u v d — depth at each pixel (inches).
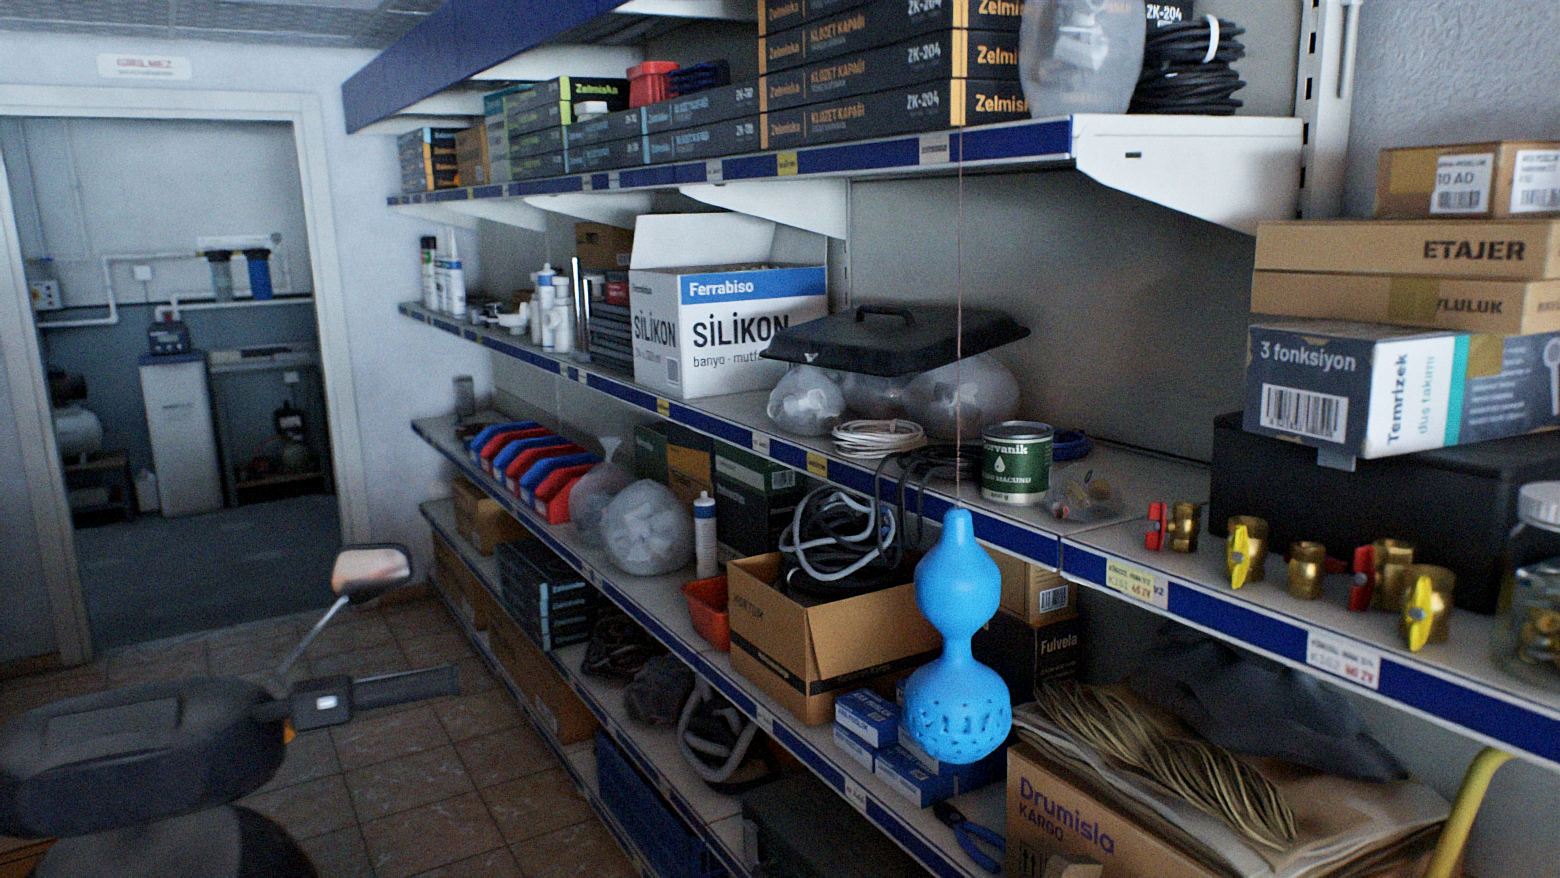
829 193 82.56
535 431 148.05
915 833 59.33
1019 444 50.19
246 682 49.60
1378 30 48.35
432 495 189.04
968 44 47.44
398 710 148.20
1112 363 61.69
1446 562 37.26
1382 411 36.72
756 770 95.26
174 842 47.45
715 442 100.65
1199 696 49.63
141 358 247.56
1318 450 40.56
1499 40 44.18
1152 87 48.24
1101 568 44.35
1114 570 43.69
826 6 55.12
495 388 188.50
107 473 240.76
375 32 155.85
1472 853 47.27
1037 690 52.61
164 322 256.38
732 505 99.04
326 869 112.72
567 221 142.75
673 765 96.53
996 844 57.45
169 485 246.93
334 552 218.91
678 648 87.54
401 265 179.95
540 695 131.61
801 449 65.24
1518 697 30.73
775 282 84.14
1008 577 65.64
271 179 265.84
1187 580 40.58
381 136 175.04
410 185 153.18
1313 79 48.79
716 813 88.72
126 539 231.85
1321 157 49.44
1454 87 45.88
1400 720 49.31
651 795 99.80
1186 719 50.47
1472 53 45.11
